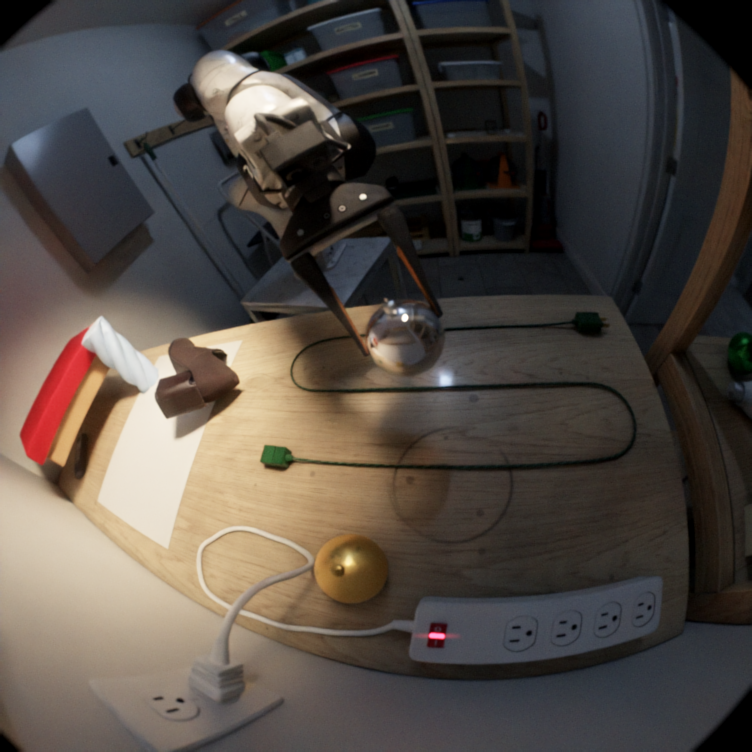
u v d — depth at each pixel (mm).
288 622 226
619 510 186
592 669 104
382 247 833
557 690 95
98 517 385
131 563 293
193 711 64
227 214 1322
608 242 1030
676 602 95
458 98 1153
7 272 330
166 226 948
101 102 376
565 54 442
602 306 316
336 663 191
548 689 101
